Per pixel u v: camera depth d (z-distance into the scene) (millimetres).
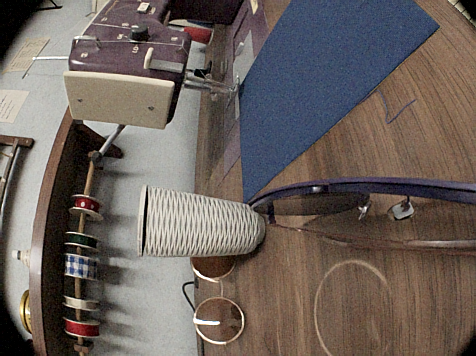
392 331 86
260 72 283
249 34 353
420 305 77
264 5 305
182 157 652
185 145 670
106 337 392
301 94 192
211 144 485
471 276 57
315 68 175
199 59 836
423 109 89
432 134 85
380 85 115
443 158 79
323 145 162
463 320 53
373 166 119
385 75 110
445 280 69
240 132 324
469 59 61
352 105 136
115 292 449
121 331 414
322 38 167
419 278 81
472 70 60
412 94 95
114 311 429
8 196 396
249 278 246
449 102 75
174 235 182
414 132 95
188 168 646
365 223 119
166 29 268
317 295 145
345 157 141
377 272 105
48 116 524
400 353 76
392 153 107
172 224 181
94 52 211
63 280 395
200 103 713
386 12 104
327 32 161
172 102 281
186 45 269
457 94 70
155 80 236
